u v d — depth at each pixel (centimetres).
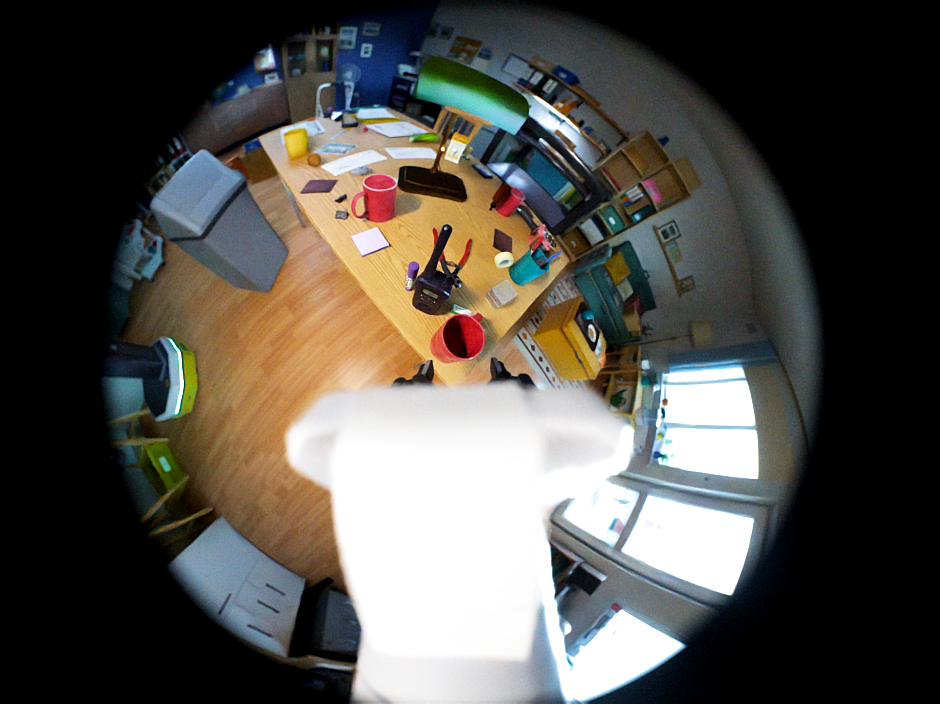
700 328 91.7
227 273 37.5
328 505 68.2
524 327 146.2
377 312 98.6
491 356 128.5
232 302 53.7
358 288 94.7
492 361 19.1
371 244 31.1
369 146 32.4
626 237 149.3
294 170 21.4
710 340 81.5
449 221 41.2
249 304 60.9
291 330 74.8
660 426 112.6
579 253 219.1
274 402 65.7
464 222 43.3
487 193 50.5
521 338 142.8
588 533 95.1
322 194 26.5
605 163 89.8
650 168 60.4
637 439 118.9
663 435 103.3
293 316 75.8
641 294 170.3
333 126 25.0
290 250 74.4
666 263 123.6
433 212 39.4
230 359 52.5
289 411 69.5
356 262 30.3
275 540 40.2
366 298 96.4
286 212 70.2
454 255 40.3
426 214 38.5
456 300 38.9
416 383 15.2
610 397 168.9
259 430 57.9
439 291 25.4
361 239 30.2
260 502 45.3
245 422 53.6
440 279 25.3
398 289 33.6
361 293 95.3
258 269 51.9
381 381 95.4
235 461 43.5
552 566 68.3
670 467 80.7
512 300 46.2
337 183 28.2
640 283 162.9
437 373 35.5
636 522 69.7
